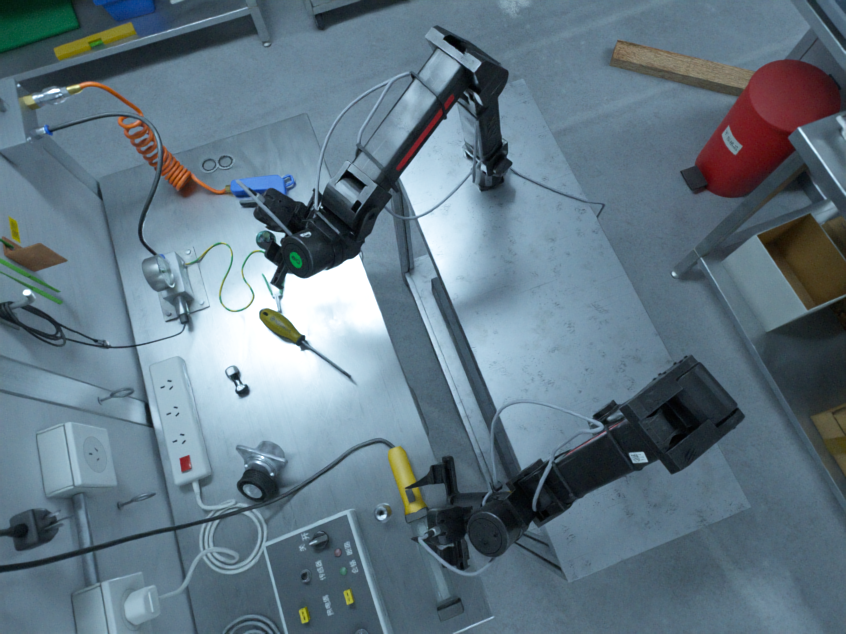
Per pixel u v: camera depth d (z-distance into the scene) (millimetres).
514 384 1007
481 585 926
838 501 1755
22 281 740
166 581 886
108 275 1076
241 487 951
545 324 1041
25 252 785
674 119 2204
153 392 1037
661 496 943
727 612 1664
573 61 2301
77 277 955
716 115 2206
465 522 818
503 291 1063
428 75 711
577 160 2155
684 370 608
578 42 2330
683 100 2231
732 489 944
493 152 990
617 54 2251
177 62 2335
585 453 667
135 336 1072
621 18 2365
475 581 928
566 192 1127
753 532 1731
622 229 2060
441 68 706
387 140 724
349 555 878
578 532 928
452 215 1115
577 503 942
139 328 1076
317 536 881
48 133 887
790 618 1657
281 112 2249
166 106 2267
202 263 1117
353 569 872
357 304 1084
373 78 2293
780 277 1575
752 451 1806
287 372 1044
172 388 1007
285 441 1004
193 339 1068
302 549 882
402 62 2316
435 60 708
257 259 1117
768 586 1684
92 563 692
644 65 2235
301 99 2267
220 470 991
